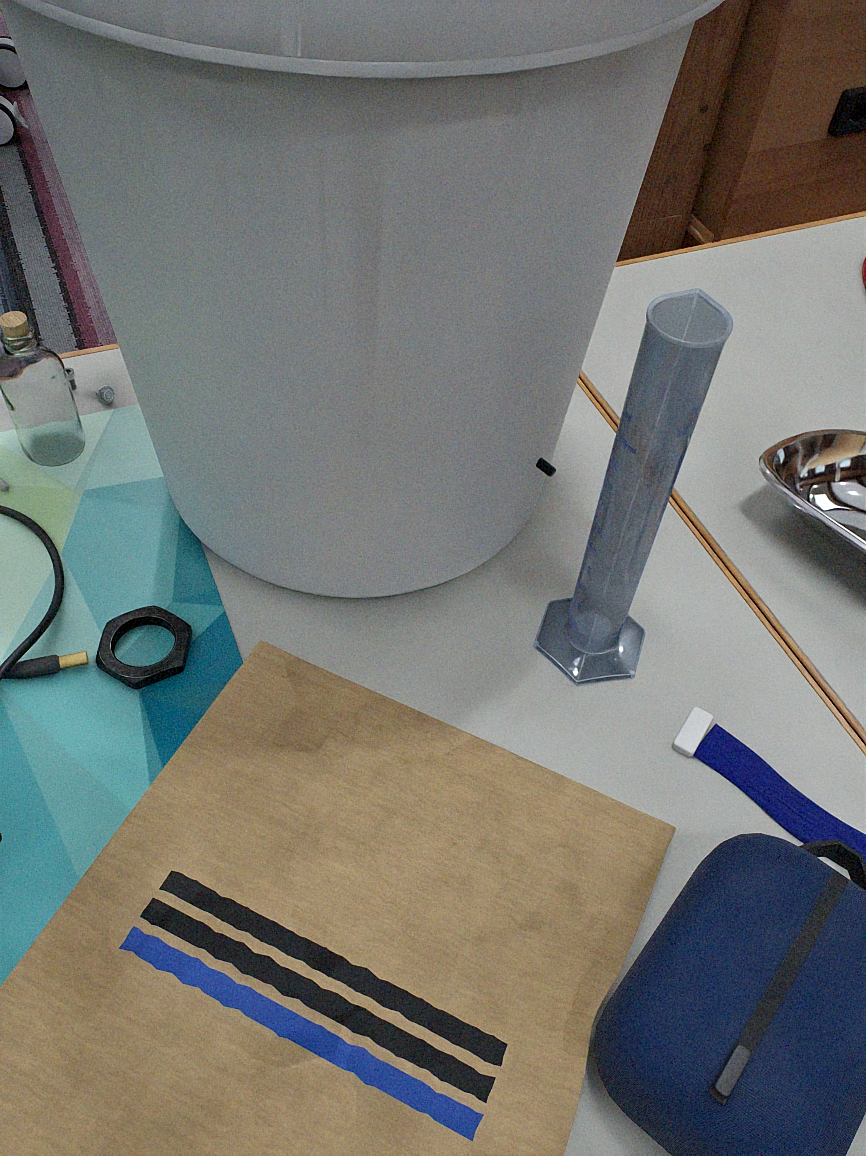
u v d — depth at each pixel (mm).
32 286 1986
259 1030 419
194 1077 406
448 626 565
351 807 488
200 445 483
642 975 394
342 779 498
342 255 365
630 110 369
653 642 566
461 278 383
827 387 727
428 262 372
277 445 456
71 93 354
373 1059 414
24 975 428
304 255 365
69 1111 396
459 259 375
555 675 547
